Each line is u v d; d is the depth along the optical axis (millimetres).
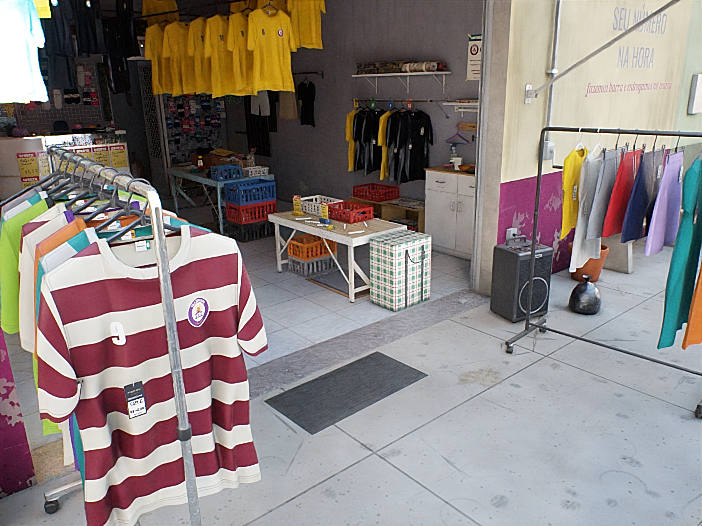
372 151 6368
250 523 2303
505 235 4533
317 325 4185
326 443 2804
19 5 3552
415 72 5769
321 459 2686
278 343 3908
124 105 9673
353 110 6468
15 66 3623
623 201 3052
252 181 6718
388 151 6166
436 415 3018
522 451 2710
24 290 1442
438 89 5966
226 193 6498
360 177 7233
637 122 5578
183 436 1287
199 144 9377
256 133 8861
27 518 2357
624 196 3047
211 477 1449
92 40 5778
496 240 4481
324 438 2844
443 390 3261
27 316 1457
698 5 5888
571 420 2947
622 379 3335
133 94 9728
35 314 1363
